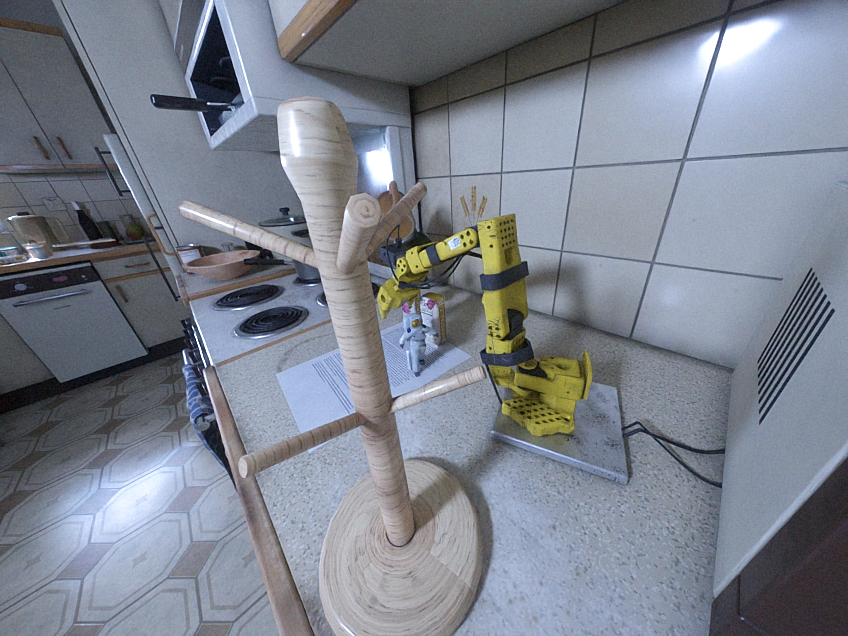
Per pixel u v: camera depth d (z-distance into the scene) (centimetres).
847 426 13.2
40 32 161.2
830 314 18.8
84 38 86.0
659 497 27.4
